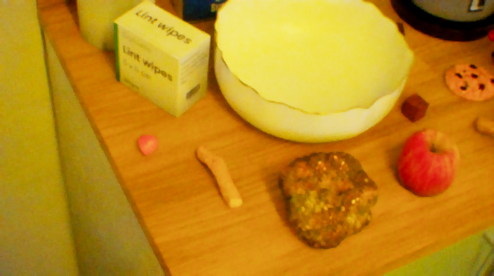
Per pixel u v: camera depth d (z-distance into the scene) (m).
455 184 0.919
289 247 0.831
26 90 1.207
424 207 0.889
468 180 0.926
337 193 0.839
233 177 0.894
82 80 0.987
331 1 1.042
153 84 0.941
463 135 0.980
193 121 0.953
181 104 0.942
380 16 1.003
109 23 0.995
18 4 1.080
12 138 1.268
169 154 0.911
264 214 0.860
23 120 1.251
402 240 0.852
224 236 0.833
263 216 0.858
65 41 1.039
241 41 1.038
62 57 1.018
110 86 0.984
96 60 1.017
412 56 0.943
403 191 0.903
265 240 0.835
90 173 1.118
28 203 1.411
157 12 0.935
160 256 0.818
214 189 0.879
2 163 1.300
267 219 0.855
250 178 0.896
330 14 1.056
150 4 0.945
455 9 1.088
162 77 0.920
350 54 1.051
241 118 0.965
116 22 0.914
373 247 0.841
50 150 1.336
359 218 0.836
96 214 1.184
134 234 0.943
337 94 0.995
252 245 0.828
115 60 1.020
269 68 1.018
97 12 0.985
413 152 0.866
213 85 1.003
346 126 0.885
